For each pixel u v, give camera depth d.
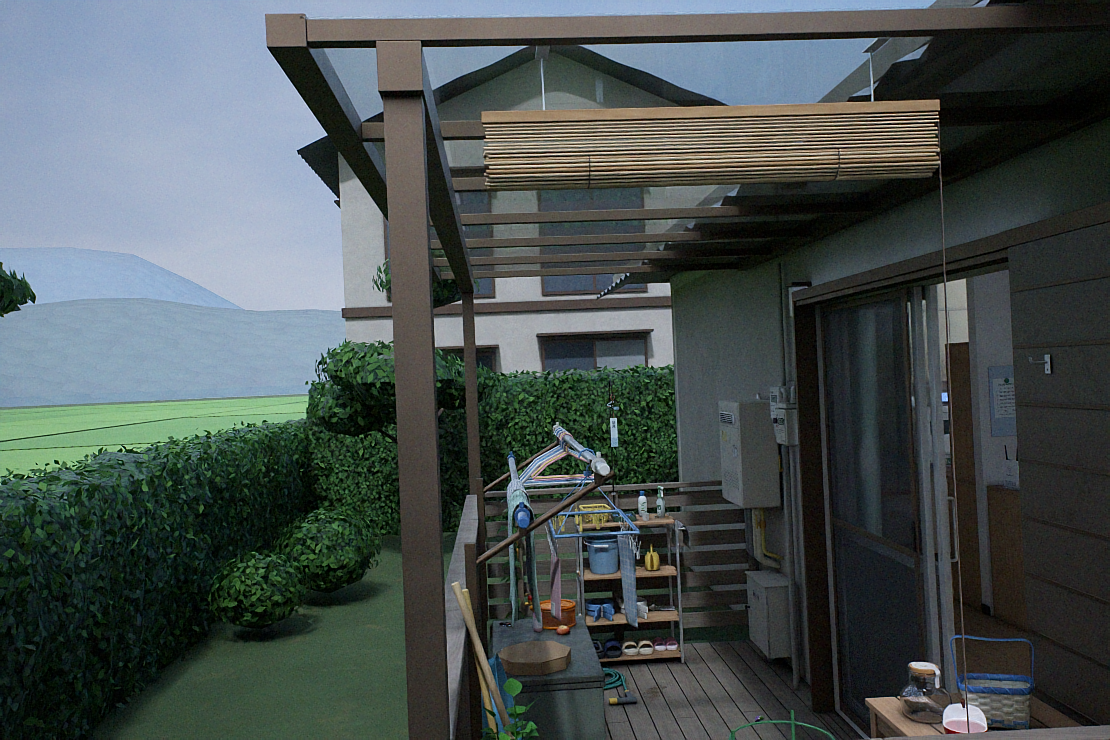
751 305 6.207
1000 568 6.542
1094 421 2.523
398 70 1.801
